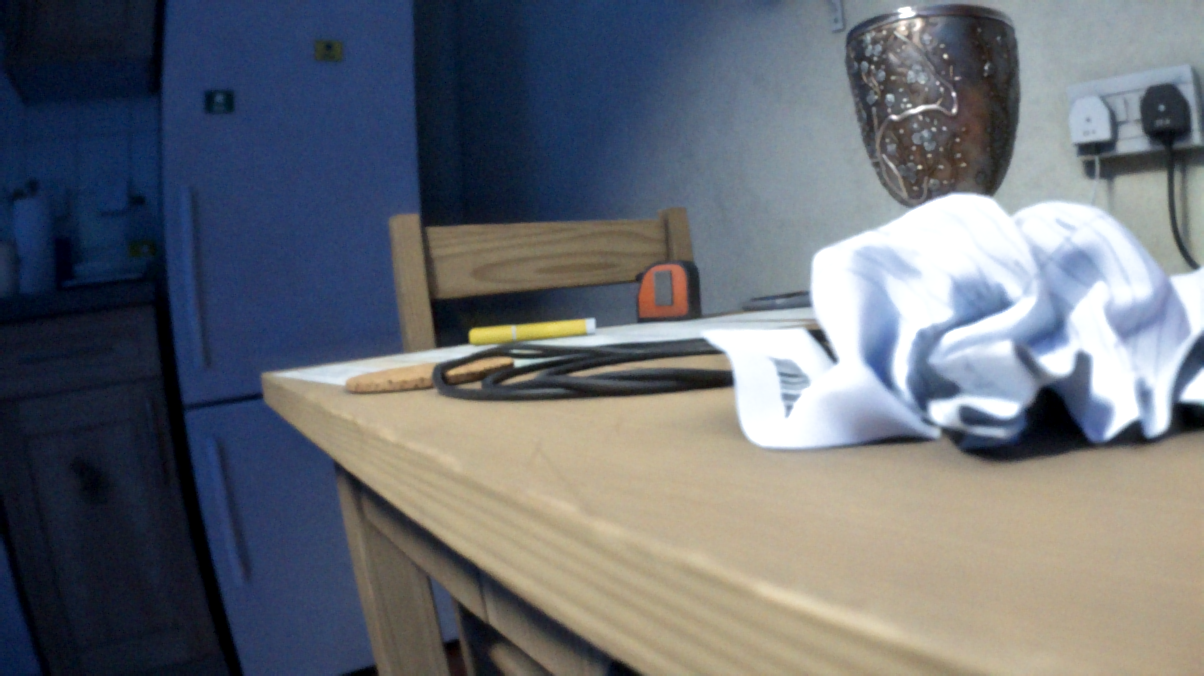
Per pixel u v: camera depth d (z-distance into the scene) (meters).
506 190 1.936
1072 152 0.819
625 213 1.514
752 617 0.101
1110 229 0.174
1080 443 0.154
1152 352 0.170
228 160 1.215
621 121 1.486
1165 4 0.705
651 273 0.861
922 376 0.190
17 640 0.918
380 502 0.522
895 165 0.517
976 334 0.169
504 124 1.906
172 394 1.507
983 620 0.080
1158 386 0.161
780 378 0.204
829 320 0.175
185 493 1.322
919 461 0.154
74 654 1.016
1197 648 0.066
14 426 0.962
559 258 0.912
